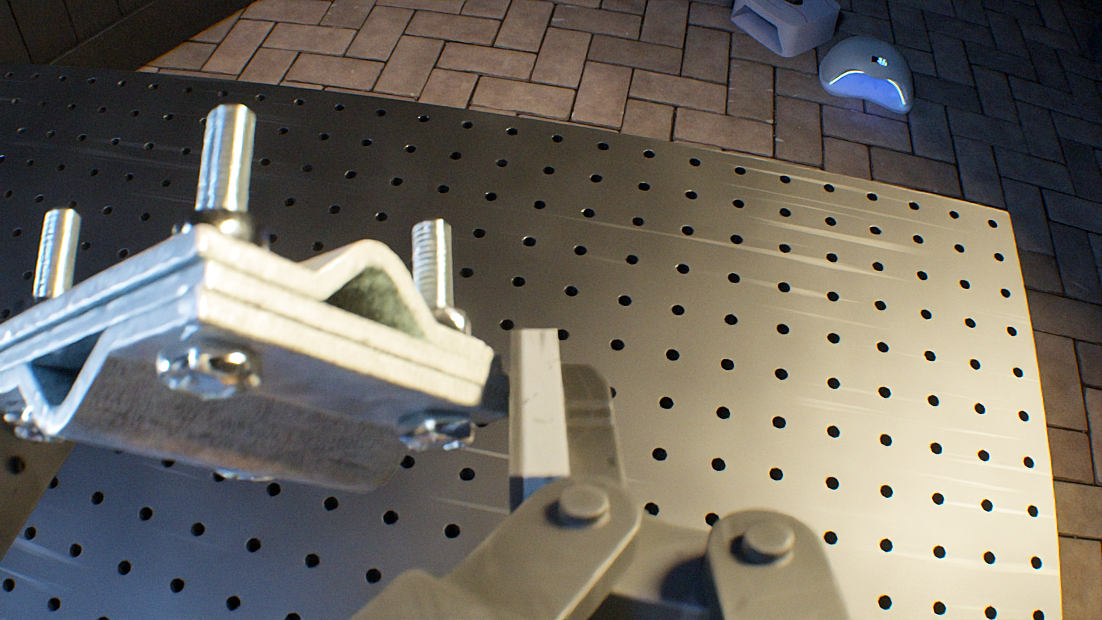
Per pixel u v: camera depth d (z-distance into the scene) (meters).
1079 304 1.485
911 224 0.435
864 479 0.345
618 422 0.359
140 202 0.425
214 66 1.803
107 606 0.298
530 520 0.086
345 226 0.419
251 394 0.102
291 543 0.321
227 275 0.082
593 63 1.833
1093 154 1.767
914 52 1.941
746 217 0.432
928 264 0.418
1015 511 0.335
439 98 1.744
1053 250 1.569
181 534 0.319
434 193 0.434
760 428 0.359
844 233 0.428
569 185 0.440
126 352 0.085
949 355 0.385
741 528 0.084
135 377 0.089
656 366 0.376
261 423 0.106
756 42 1.914
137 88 0.482
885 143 1.724
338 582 0.312
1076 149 1.771
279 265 0.089
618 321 0.390
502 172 0.444
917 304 0.402
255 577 0.311
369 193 0.432
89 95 0.479
